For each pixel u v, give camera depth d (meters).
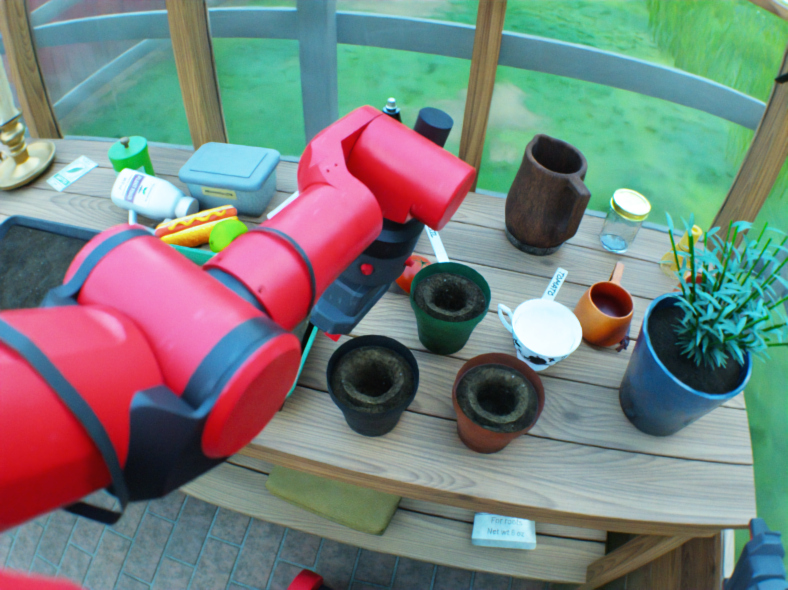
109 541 1.181
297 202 0.350
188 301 0.236
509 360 0.609
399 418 0.628
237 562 1.198
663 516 0.556
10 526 0.135
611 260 0.871
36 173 0.957
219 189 0.857
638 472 0.600
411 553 1.015
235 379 0.218
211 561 1.189
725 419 0.651
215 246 0.785
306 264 0.321
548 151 0.820
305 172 0.381
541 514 0.620
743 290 0.448
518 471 0.604
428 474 0.599
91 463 0.174
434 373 0.699
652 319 0.611
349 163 0.428
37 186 0.970
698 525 0.548
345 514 1.006
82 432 0.167
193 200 0.855
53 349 0.169
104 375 0.185
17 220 0.820
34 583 0.052
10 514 0.133
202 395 0.217
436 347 0.705
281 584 1.167
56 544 1.138
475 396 0.576
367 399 0.567
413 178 0.408
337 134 0.395
